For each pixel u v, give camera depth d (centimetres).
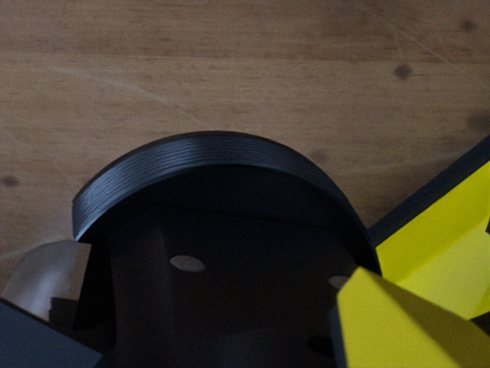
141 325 9.4
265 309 9.7
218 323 9.3
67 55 25.3
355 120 25.0
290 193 11.7
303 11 23.9
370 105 24.8
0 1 24.9
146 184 11.4
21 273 27.4
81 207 11.9
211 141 12.1
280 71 24.7
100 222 11.4
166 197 11.5
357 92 24.7
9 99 26.2
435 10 23.4
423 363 6.2
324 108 25.0
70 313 12.2
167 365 8.5
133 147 26.3
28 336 9.9
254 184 11.6
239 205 11.6
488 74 23.9
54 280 26.6
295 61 24.5
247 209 11.7
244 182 11.6
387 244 24.9
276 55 24.5
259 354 8.3
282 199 11.7
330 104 24.9
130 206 11.4
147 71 25.2
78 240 11.4
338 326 7.8
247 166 11.5
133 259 10.6
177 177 11.4
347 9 23.7
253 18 24.2
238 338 8.5
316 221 11.8
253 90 25.0
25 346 10.0
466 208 23.1
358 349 7.2
